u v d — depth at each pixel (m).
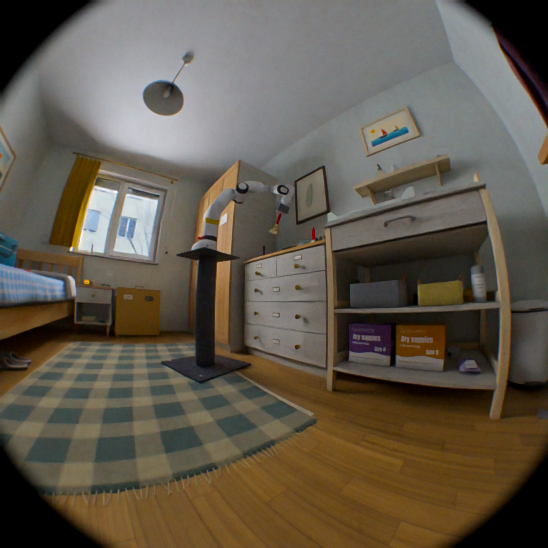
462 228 0.566
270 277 1.514
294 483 0.322
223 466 0.372
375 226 0.829
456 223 0.563
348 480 0.313
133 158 2.200
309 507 0.245
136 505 0.182
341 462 0.384
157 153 2.209
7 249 0.475
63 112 1.075
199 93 1.429
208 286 1.286
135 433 0.423
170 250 2.624
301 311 1.245
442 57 0.781
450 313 0.939
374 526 0.167
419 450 0.356
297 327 1.252
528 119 0.367
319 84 1.375
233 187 1.975
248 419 0.627
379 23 0.694
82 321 1.505
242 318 1.809
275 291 1.453
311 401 0.786
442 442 0.352
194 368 1.128
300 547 0.147
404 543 0.109
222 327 1.796
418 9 0.478
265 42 0.974
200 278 1.286
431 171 1.026
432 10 0.438
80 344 1.162
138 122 1.618
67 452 0.227
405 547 0.101
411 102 1.135
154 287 2.409
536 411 0.246
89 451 0.271
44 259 1.385
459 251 0.844
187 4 0.571
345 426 0.564
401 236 0.734
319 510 0.234
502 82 0.403
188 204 2.876
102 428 0.387
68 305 1.330
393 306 0.815
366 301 0.921
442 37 0.612
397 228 0.750
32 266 1.276
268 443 0.486
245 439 0.502
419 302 0.730
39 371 0.535
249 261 1.733
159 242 2.518
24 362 0.520
